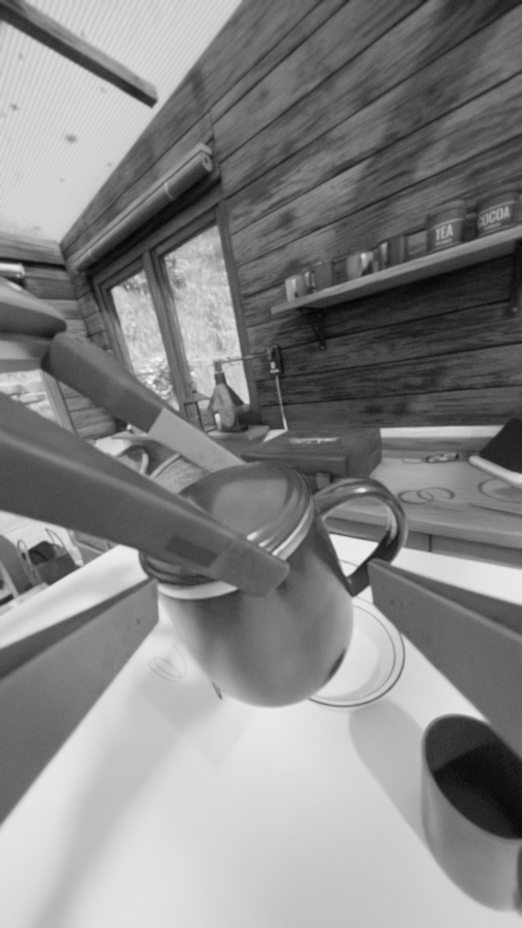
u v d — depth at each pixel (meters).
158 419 0.171
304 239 1.089
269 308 1.262
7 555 1.873
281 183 1.068
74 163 1.406
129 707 0.432
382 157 0.884
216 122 1.133
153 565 0.122
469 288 0.871
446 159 0.808
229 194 1.193
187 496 0.153
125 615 0.080
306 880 0.261
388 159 0.877
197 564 0.096
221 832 0.297
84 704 0.060
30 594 1.444
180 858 0.286
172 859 0.286
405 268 0.791
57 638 0.057
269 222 1.139
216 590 0.109
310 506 0.128
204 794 0.327
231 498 0.135
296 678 0.131
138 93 1.111
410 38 0.771
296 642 0.124
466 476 0.835
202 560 0.095
